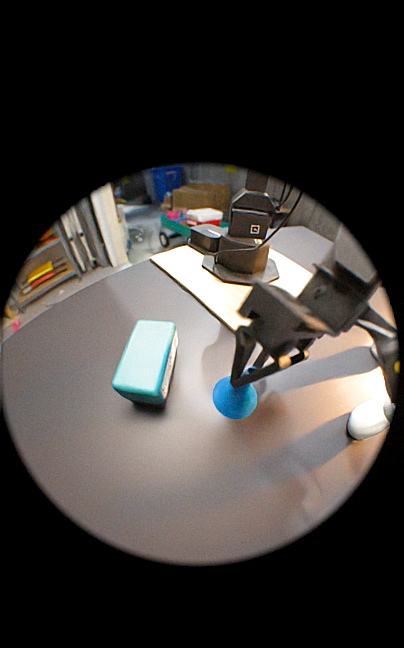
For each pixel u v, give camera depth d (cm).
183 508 18.1
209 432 23.1
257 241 33.9
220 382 25.8
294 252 51.8
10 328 134.4
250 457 21.4
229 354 29.4
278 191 194.7
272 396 25.7
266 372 13.7
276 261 44.9
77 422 23.0
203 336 31.3
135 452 21.5
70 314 34.5
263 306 9.5
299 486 19.1
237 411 23.1
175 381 26.8
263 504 18.2
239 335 15.1
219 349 29.9
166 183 295.4
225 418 24.1
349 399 25.2
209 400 25.4
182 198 251.5
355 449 20.9
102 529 15.8
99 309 35.0
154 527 16.7
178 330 31.9
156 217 275.9
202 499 18.7
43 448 20.4
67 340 30.7
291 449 21.7
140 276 40.9
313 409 24.6
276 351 12.6
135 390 18.3
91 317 33.8
